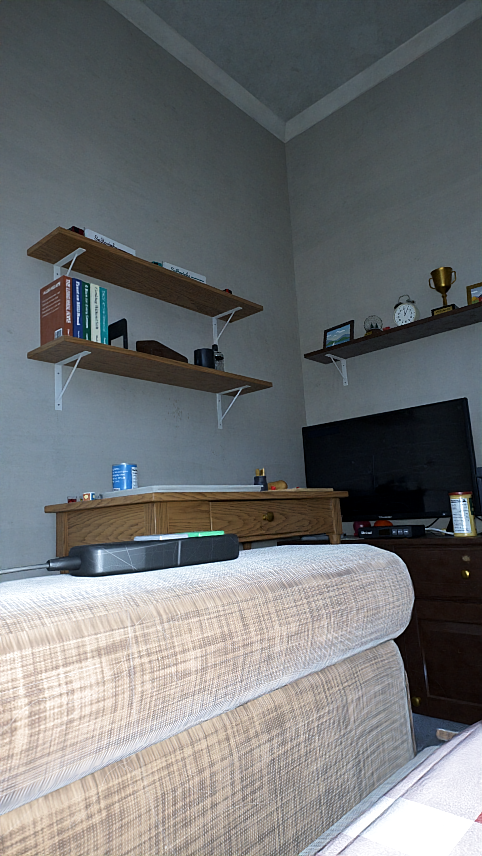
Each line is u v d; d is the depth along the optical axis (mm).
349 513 2285
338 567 440
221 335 2337
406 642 1861
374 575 467
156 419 1995
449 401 2055
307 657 382
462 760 376
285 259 2800
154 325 2060
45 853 240
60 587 307
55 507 1554
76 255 1708
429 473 2080
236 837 318
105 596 293
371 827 305
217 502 1469
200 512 1423
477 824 303
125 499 1343
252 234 2619
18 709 229
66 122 1907
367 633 444
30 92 1819
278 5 2261
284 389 2619
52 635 253
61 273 1793
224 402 2285
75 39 1997
